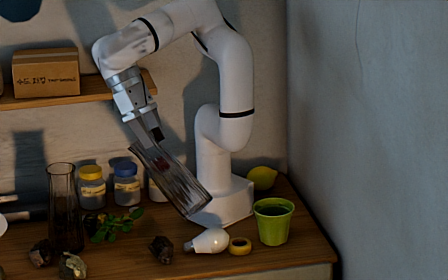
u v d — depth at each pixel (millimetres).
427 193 2040
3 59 2834
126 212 2862
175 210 2854
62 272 2577
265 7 2863
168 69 2889
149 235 2744
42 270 2624
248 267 2571
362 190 2411
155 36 2518
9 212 2899
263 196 2889
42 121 2897
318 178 2734
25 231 2805
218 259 2614
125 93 2536
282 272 2570
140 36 2517
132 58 2515
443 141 1945
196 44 2665
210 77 2908
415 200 2104
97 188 2864
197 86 2912
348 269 2557
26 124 2895
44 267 2636
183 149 2964
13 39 2820
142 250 2679
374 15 2232
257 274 2564
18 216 2840
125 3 2821
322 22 2579
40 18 2810
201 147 2733
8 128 2893
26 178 2943
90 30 2834
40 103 2736
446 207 1956
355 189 2458
